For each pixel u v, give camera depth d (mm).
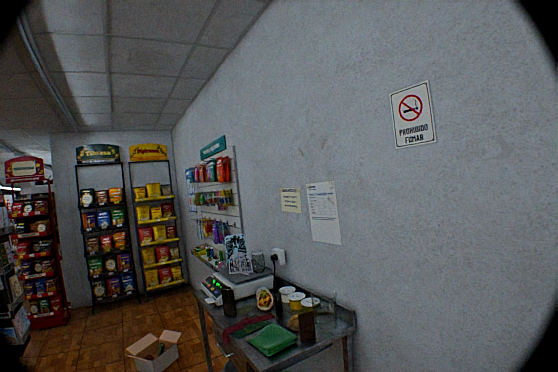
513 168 618
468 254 736
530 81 554
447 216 785
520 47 558
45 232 2976
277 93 1532
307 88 1298
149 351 2304
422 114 819
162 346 2277
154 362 2080
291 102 1424
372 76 969
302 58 1306
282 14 1408
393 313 984
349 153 1108
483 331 699
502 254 654
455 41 700
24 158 2952
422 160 840
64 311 3179
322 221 1298
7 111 2423
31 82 1963
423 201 850
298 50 1326
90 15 1352
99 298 3418
